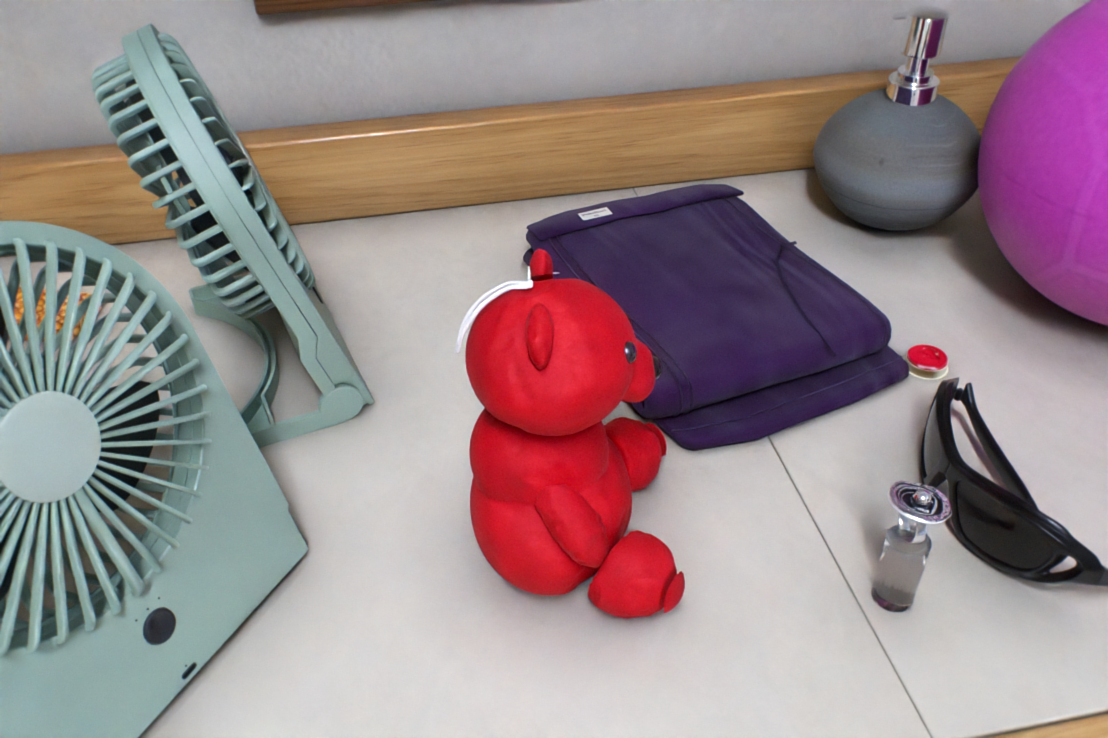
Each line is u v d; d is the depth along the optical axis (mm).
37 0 663
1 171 698
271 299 518
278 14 698
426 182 766
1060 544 450
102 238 743
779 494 531
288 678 447
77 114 713
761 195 792
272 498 476
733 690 438
